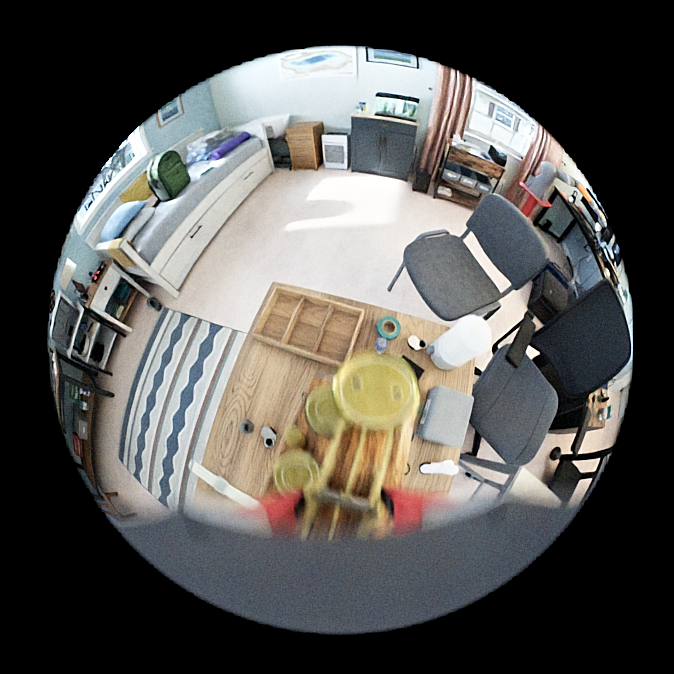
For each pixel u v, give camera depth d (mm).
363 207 1778
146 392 1213
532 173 1208
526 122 618
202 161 1480
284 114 1552
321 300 525
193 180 1297
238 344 1328
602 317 350
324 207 1791
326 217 1734
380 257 1548
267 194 1936
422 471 403
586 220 927
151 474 988
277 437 448
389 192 1876
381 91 1141
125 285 1287
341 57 665
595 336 409
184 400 1198
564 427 692
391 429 118
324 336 523
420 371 470
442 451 424
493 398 714
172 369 1276
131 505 833
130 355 1330
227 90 1043
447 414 391
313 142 1709
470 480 986
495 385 728
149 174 861
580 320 450
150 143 891
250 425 443
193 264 1623
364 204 1795
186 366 1283
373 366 148
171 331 1384
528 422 670
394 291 1438
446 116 1131
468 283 901
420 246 975
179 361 1297
